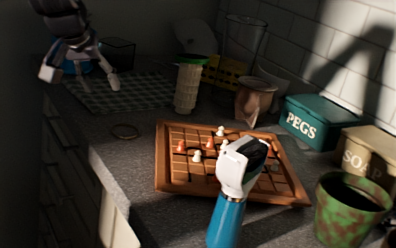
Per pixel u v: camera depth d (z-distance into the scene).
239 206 0.569
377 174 0.842
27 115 1.316
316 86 1.142
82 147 0.865
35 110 1.321
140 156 0.813
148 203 0.686
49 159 1.284
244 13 1.367
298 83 1.194
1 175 1.363
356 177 0.705
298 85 1.194
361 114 1.031
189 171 0.765
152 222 0.646
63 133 1.139
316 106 1.002
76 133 0.892
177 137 0.870
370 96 1.005
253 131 0.963
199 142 0.873
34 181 1.433
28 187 1.432
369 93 1.006
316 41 1.128
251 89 0.977
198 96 1.146
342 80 1.068
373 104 1.000
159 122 0.918
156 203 0.690
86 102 0.961
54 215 1.286
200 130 0.919
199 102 1.105
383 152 0.833
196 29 1.457
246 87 0.982
